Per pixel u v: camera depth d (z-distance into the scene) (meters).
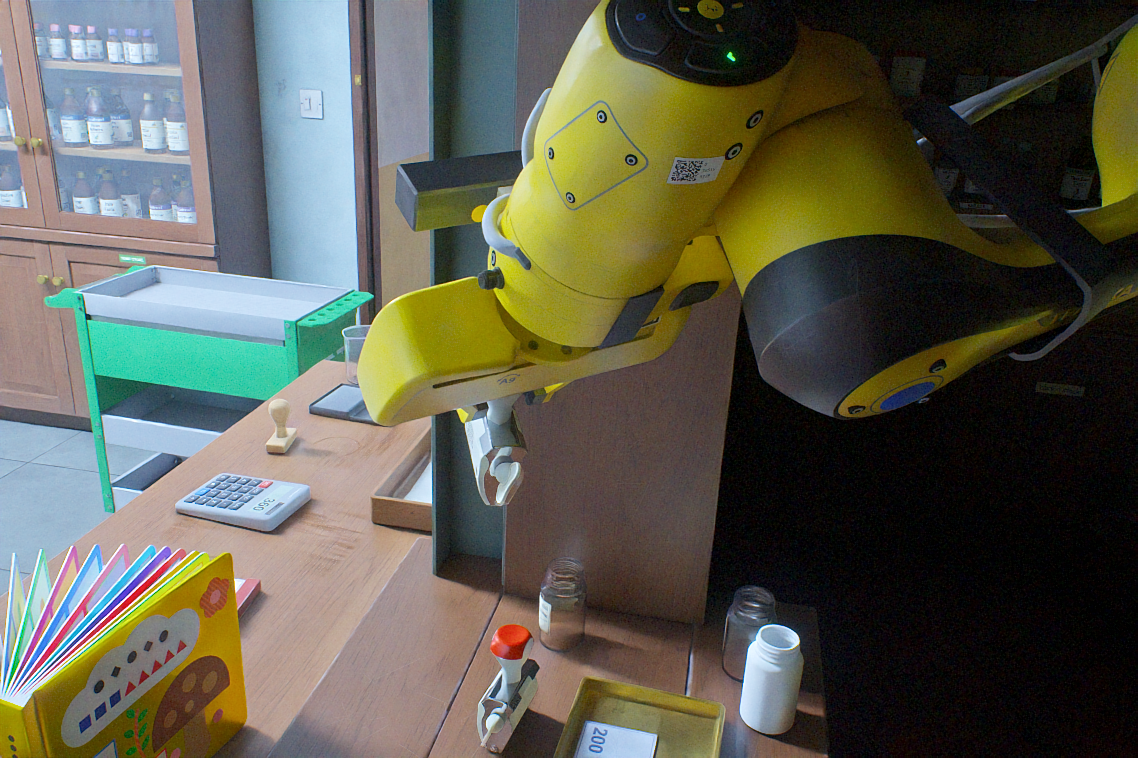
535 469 0.916
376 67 3.431
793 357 0.372
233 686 0.815
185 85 2.926
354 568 1.089
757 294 0.387
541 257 0.416
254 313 2.666
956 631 2.581
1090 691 2.367
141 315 2.561
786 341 0.370
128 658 0.686
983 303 0.356
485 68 0.854
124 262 3.194
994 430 2.752
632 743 0.773
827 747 0.788
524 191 0.420
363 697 0.819
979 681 2.383
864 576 2.824
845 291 0.351
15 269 3.296
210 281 2.864
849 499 2.921
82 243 3.188
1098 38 2.680
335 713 0.799
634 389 0.865
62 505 3.010
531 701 0.824
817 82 0.369
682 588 0.929
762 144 0.392
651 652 0.896
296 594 1.036
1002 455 2.773
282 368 2.501
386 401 0.484
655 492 0.898
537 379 0.544
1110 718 2.275
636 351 0.569
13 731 0.603
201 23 2.883
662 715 0.809
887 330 0.350
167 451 2.702
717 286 0.489
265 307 2.725
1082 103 2.621
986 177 0.388
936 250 0.354
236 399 2.992
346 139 3.257
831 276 0.356
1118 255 0.380
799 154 0.381
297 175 3.341
